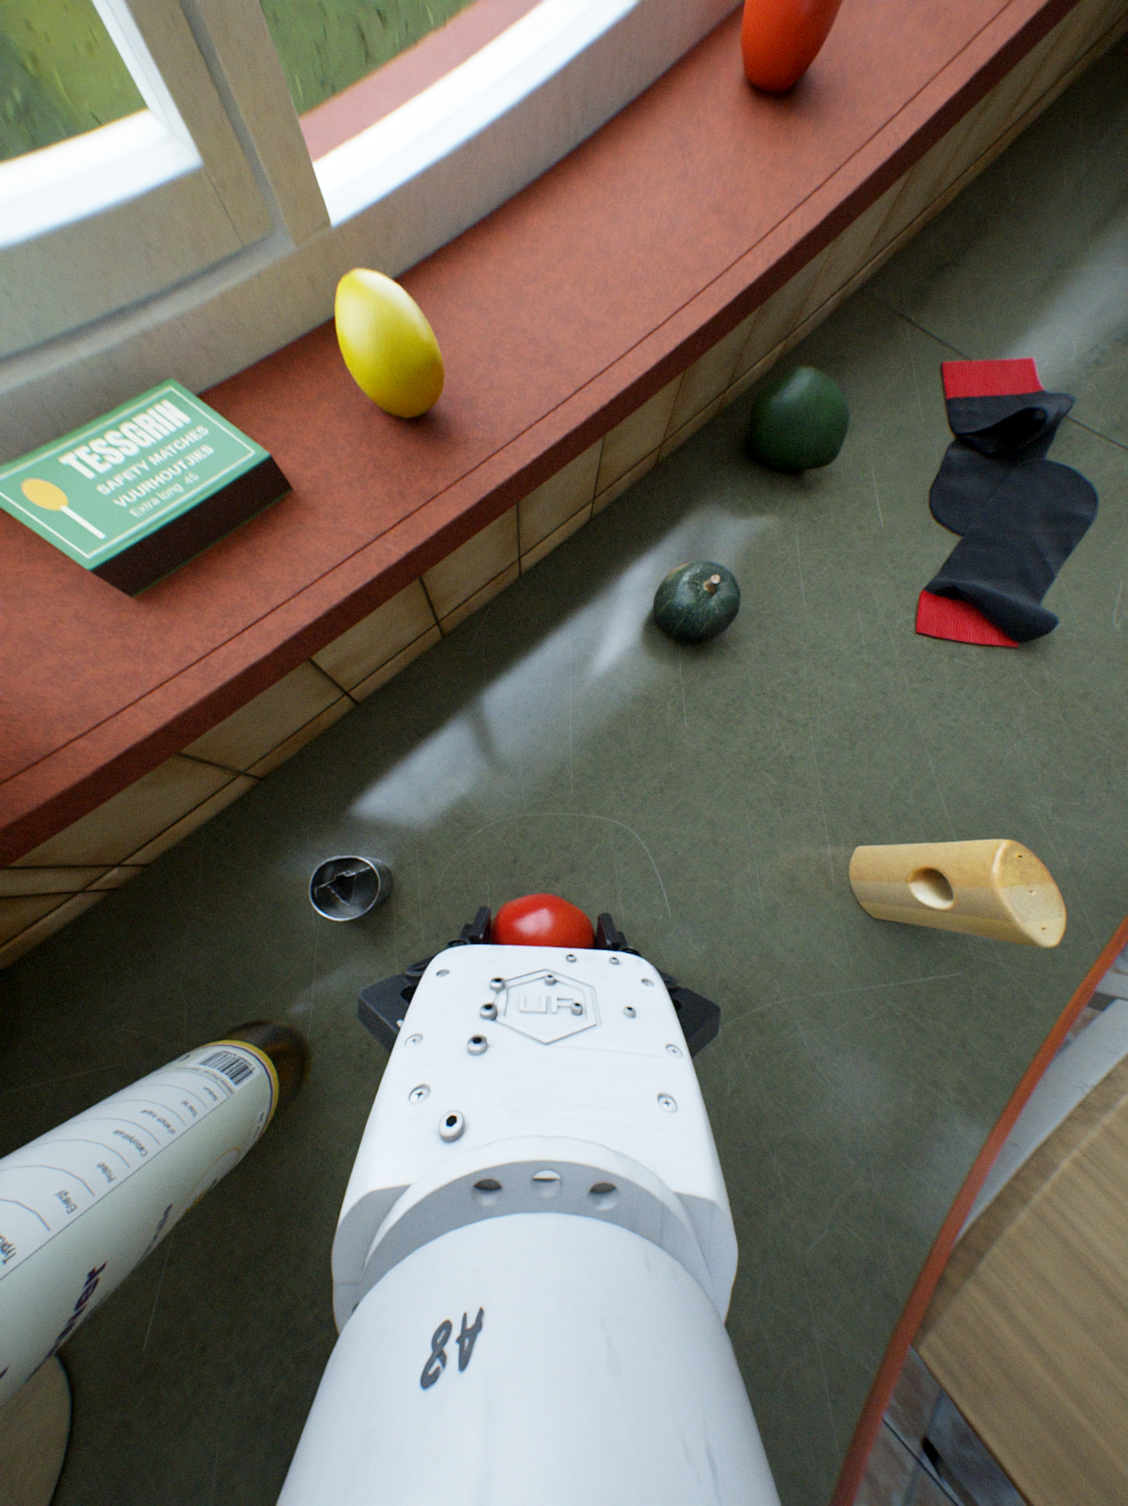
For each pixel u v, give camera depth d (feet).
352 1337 0.242
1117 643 1.339
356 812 1.072
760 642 1.264
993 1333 1.028
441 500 0.822
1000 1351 1.023
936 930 1.111
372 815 1.073
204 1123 0.667
